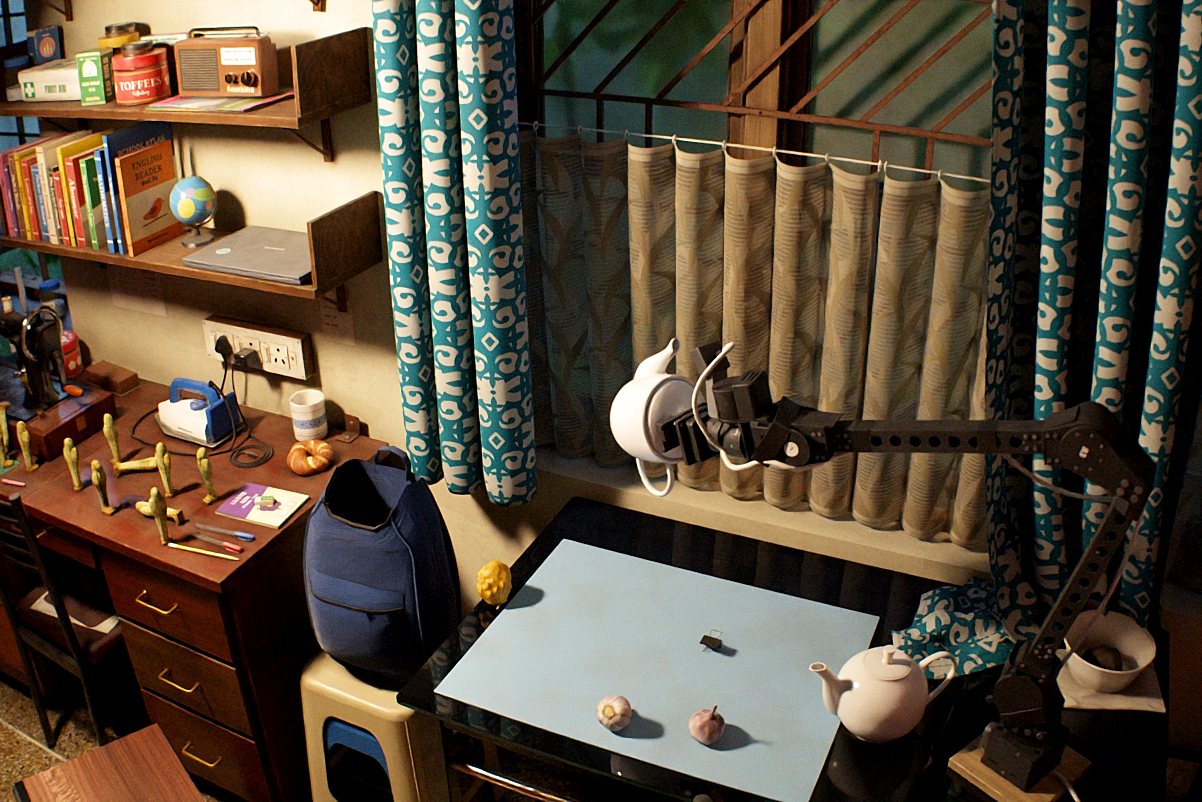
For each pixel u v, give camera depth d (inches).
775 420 57.35
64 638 90.17
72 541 85.17
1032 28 58.96
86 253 89.73
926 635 69.59
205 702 86.25
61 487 87.63
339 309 91.32
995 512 68.34
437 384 82.33
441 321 79.43
